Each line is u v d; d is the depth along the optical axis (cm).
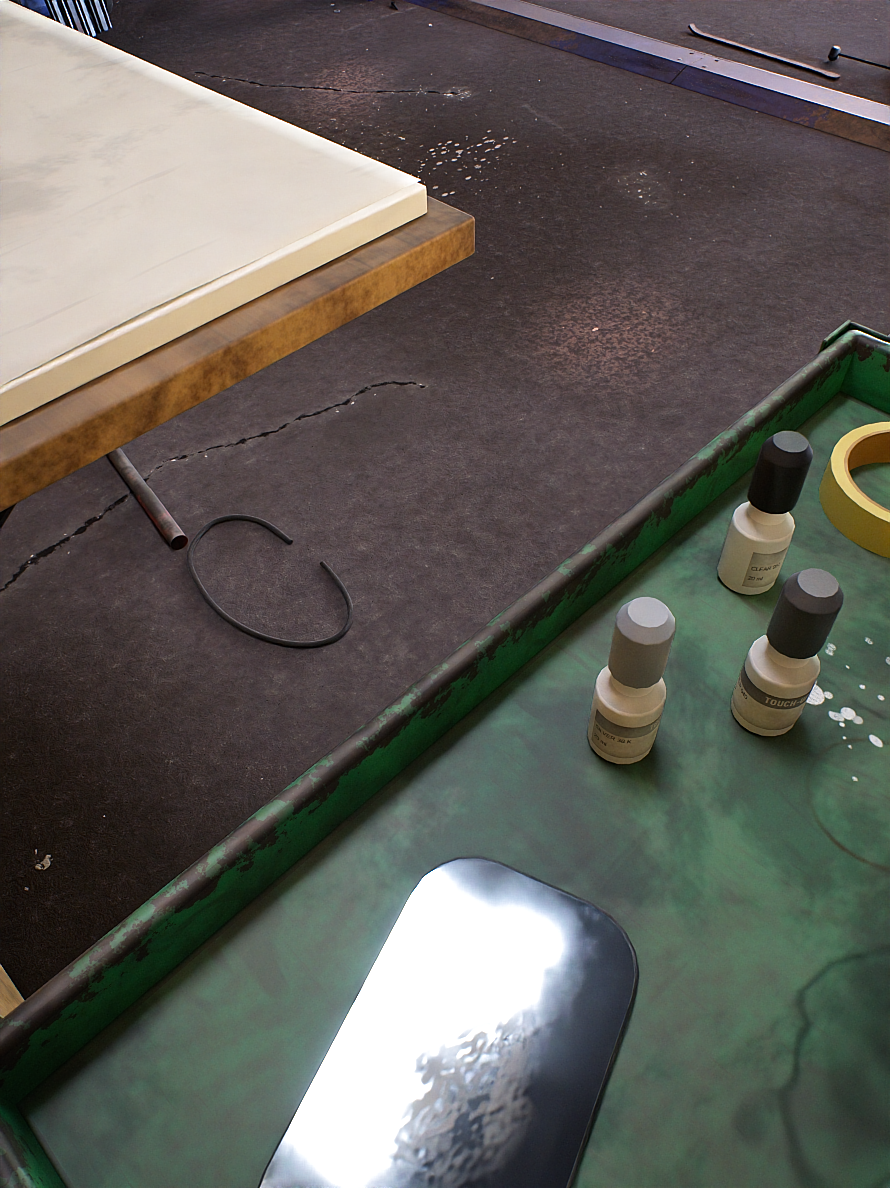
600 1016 34.5
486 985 35.3
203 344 33.8
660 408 189.6
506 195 252.7
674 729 43.5
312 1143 32.0
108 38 342.7
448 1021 34.4
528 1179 31.1
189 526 170.5
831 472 51.7
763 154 265.0
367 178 39.6
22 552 167.2
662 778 41.8
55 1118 33.4
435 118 287.5
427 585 159.3
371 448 183.7
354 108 294.3
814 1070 33.8
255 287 35.4
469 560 162.9
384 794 41.7
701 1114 32.9
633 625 35.9
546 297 218.4
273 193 38.9
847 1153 32.0
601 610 48.4
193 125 43.8
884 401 58.0
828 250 229.0
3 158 41.9
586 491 173.8
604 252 231.3
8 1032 31.5
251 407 193.5
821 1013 35.0
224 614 154.9
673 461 178.8
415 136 279.2
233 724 141.5
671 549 51.2
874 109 275.2
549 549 164.1
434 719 41.9
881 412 58.5
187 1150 32.6
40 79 48.1
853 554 50.6
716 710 44.2
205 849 128.1
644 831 40.1
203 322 34.6
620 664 37.5
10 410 30.9
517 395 193.8
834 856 39.2
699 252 230.1
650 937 37.1
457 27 340.4
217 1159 32.4
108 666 149.6
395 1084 33.1
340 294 36.4
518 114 287.8
